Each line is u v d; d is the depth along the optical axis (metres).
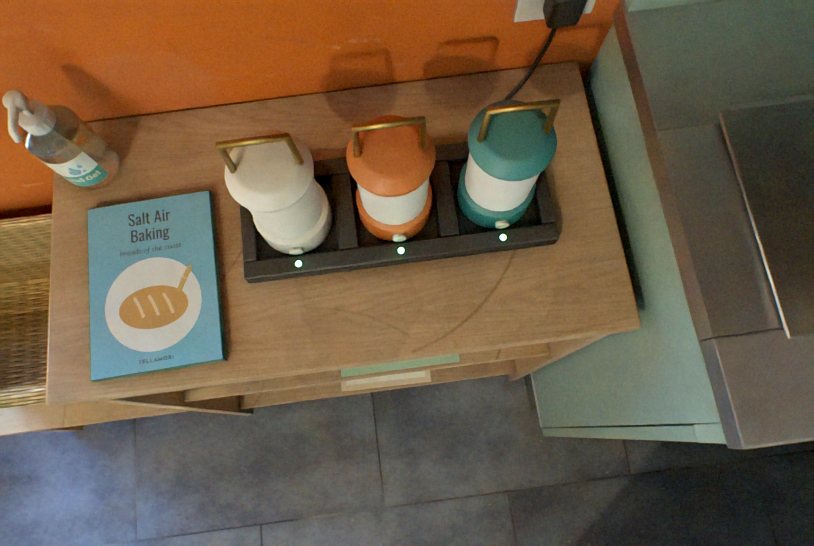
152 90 0.706
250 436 1.433
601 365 0.874
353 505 1.384
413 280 0.680
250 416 1.446
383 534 1.365
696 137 0.599
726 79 0.616
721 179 0.586
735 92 0.612
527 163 0.545
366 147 0.550
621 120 0.692
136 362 0.649
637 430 0.771
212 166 0.726
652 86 0.616
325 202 0.655
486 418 1.429
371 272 0.684
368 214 0.648
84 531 1.385
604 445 1.405
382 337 0.663
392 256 0.666
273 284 0.683
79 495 1.407
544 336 0.659
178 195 0.701
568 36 0.707
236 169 0.548
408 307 0.672
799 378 0.532
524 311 0.667
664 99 0.612
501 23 0.668
